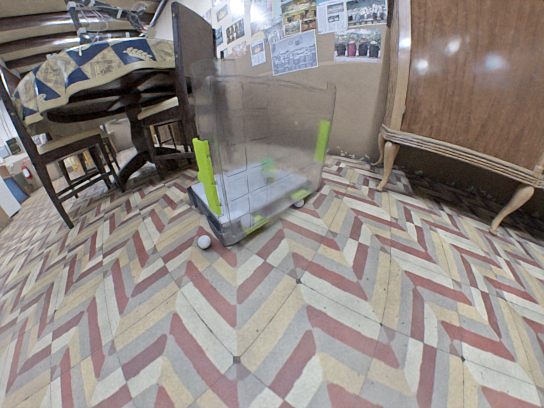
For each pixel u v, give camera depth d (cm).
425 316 14.6
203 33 49.2
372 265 28.3
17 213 74.8
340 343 16.6
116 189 86.4
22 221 56.1
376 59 54.0
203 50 54.2
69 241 39.7
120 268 31.9
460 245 23.0
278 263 33.5
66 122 61.5
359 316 19.7
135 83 69.4
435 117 26.9
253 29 88.2
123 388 9.4
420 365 8.6
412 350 11.1
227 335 20.3
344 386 10.7
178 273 32.1
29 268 23.2
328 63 73.9
